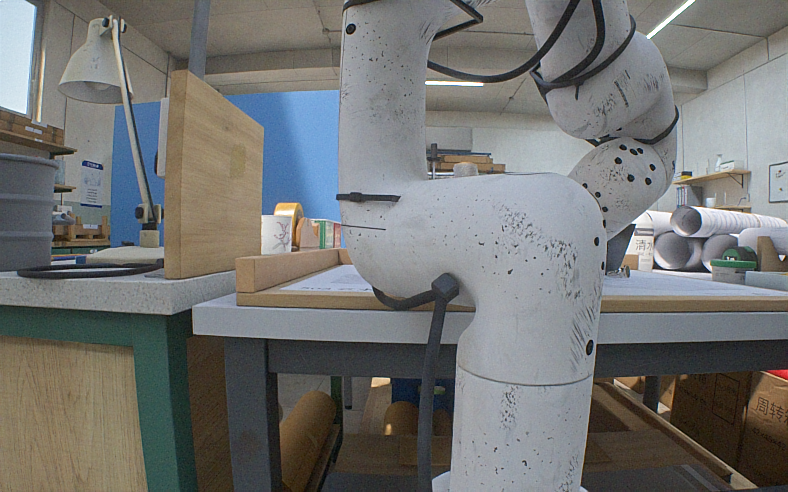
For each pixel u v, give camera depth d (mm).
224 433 653
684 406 1554
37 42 2793
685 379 1563
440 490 271
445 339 346
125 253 518
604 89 297
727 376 1313
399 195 261
